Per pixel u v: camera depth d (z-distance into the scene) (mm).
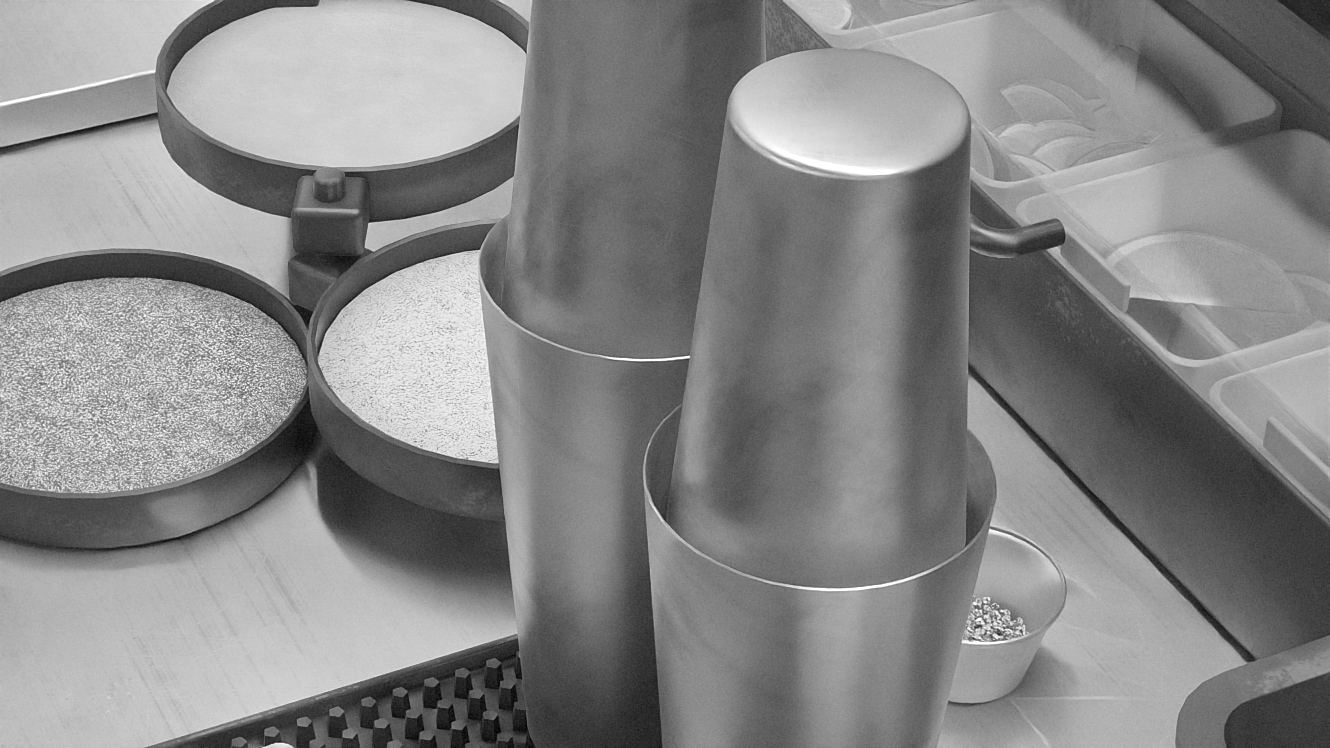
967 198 713
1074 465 1077
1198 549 1015
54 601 1011
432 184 1104
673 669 788
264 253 1182
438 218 1206
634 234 800
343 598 1017
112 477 1041
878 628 750
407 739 959
